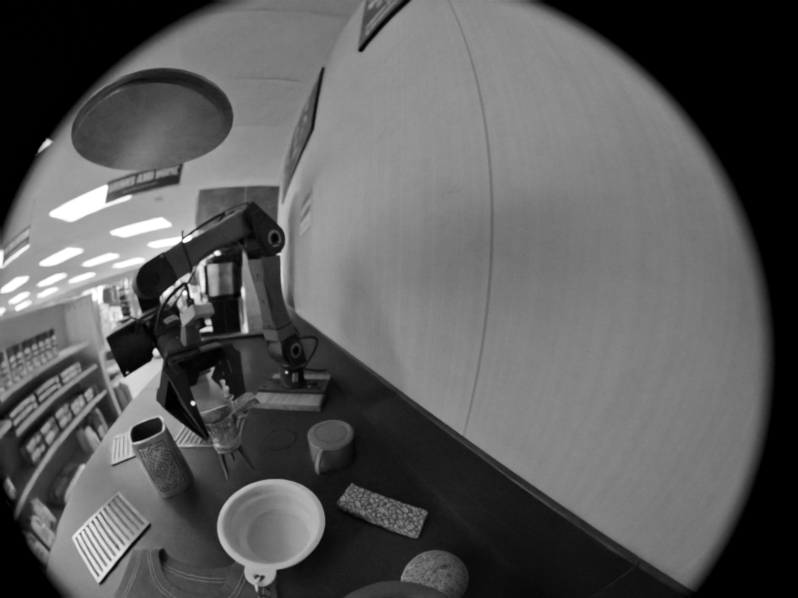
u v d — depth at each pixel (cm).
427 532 23.9
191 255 26.0
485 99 12.1
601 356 11.7
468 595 14.8
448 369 27.2
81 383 99.1
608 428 11.2
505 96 10.2
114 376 130.5
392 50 17.4
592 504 11.4
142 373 264.4
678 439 5.6
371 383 44.9
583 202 10.0
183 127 11.5
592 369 12.4
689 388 5.2
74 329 86.0
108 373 127.0
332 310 65.0
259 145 138.1
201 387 59.0
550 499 15.1
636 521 7.1
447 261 24.4
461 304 23.8
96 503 13.4
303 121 82.3
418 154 23.7
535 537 15.2
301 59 47.2
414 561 18.3
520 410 18.8
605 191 8.0
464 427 25.8
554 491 15.1
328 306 68.1
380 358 42.6
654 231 5.9
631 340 9.4
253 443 39.1
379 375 43.4
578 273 12.3
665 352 7.0
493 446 22.0
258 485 24.6
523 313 17.4
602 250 10.0
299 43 33.5
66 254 131.1
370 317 43.9
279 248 41.8
